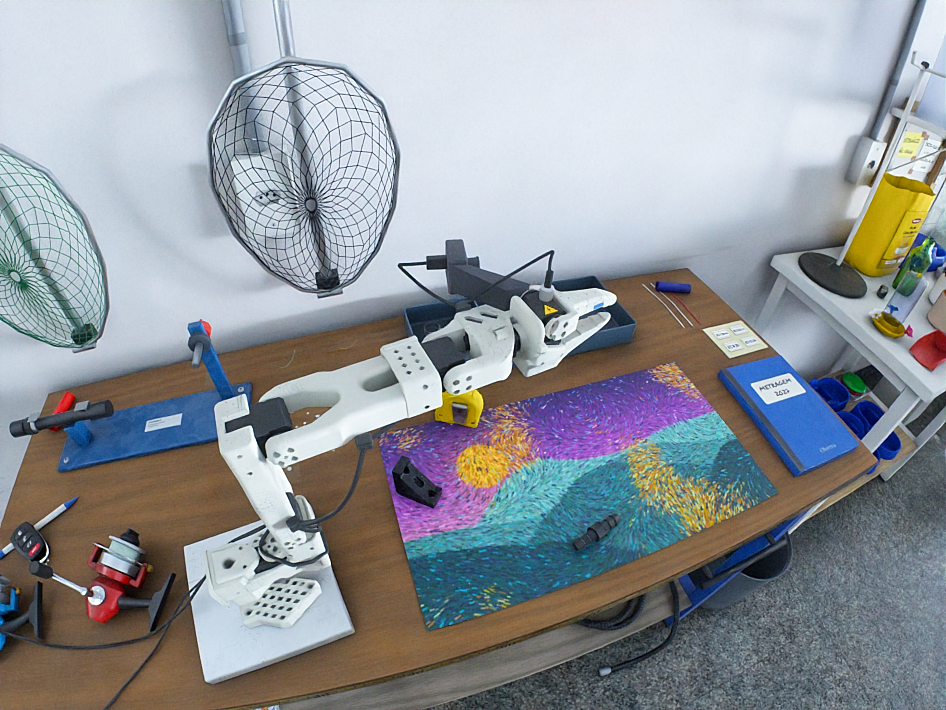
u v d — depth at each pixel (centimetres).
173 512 51.8
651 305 84.1
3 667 34.4
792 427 60.8
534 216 77.4
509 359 35.1
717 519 52.1
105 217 53.9
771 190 89.3
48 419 53.0
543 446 60.7
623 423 63.5
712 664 107.8
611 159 73.8
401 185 66.7
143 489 53.8
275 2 40.3
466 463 58.7
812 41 65.9
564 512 53.6
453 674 93.4
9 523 47.5
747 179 85.3
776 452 59.3
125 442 58.3
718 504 53.6
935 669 94.4
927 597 111.7
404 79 56.1
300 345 75.0
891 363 75.9
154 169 52.6
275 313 74.4
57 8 35.4
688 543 50.1
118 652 38.5
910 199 81.6
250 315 73.1
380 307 80.6
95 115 45.1
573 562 48.9
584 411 65.1
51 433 59.4
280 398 32.0
